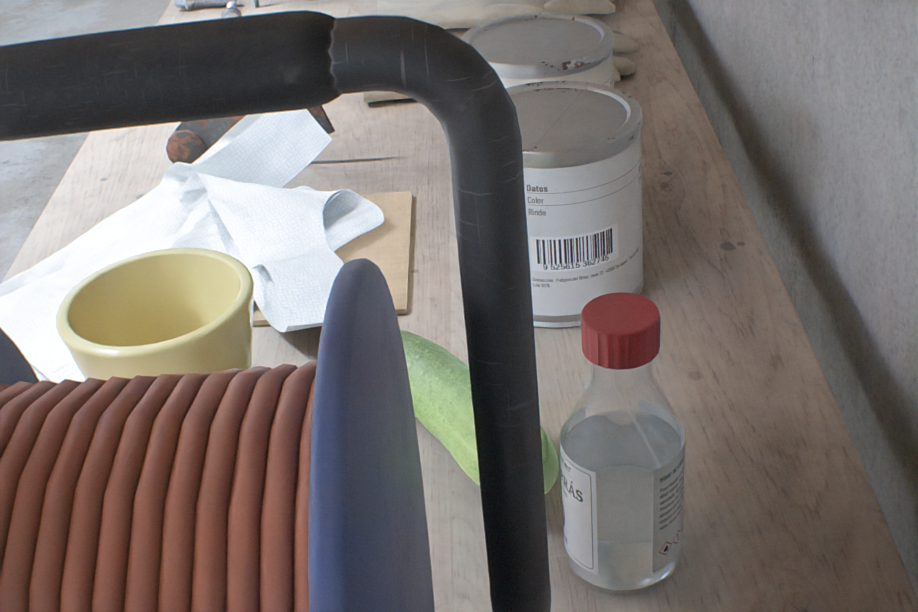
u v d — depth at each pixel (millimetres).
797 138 929
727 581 569
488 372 325
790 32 915
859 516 596
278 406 311
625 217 745
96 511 282
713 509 613
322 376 268
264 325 800
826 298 884
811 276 924
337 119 1080
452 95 290
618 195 732
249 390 322
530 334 324
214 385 324
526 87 788
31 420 311
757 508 610
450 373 664
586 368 727
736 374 708
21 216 1549
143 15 2234
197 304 725
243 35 285
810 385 692
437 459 668
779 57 960
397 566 337
